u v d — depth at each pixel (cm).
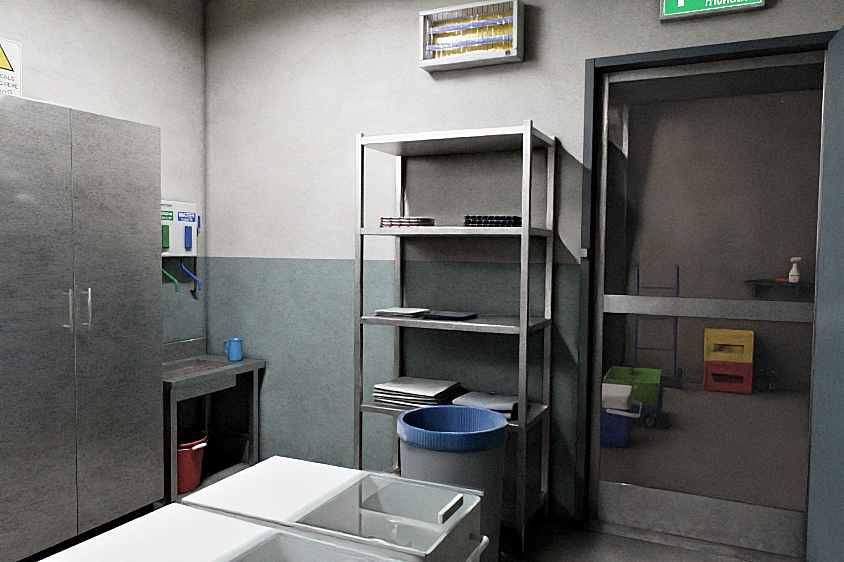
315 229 351.2
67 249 255.5
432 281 322.5
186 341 371.1
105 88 320.4
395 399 292.7
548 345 295.3
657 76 282.0
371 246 336.7
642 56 275.5
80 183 259.7
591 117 285.6
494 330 265.3
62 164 252.5
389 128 329.3
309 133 350.3
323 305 351.0
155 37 346.9
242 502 144.9
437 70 313.9
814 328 260.6
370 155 334.7
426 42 310.9
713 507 279.5
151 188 291.6
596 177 290.7
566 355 295.2
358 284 292.0
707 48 264.6
